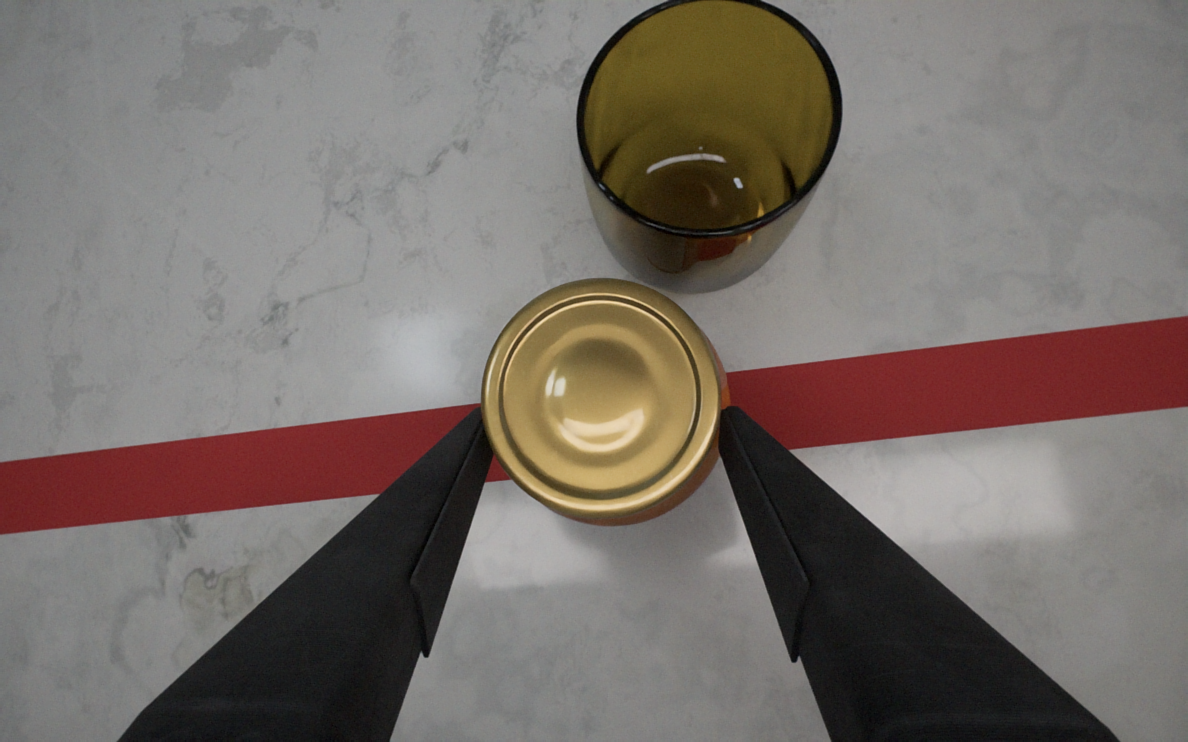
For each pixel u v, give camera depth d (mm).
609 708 227
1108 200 230
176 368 271
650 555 233
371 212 270
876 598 87
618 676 228
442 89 275
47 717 255
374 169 273
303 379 263
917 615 83
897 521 223
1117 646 208
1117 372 221
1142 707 205
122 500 265
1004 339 228
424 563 99
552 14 273
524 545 240
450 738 233
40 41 309
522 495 243
